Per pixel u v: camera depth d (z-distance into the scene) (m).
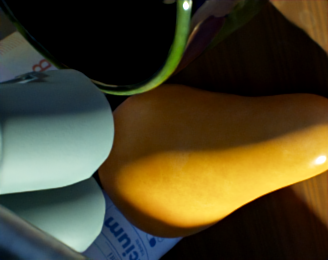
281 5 0.297
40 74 0.100
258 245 0.401
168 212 0.324
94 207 0.113
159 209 0.323
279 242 0.385
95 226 0.114
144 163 0.319
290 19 0.297
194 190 0.315
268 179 0.302
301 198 0.353
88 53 0.296
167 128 0.318
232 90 0.347
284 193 0.361
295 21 0.296
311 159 0.290
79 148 0.096
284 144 0.292
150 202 0.322
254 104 0.307
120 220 0.408
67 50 0.297
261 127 0.298
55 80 0.098
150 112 0.326
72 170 0.097
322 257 0.366
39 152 0.092
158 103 0.328
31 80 0.097
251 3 0.253
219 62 0.343
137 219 0.333
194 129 0.313
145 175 0.319
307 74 0.307
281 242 0.384
